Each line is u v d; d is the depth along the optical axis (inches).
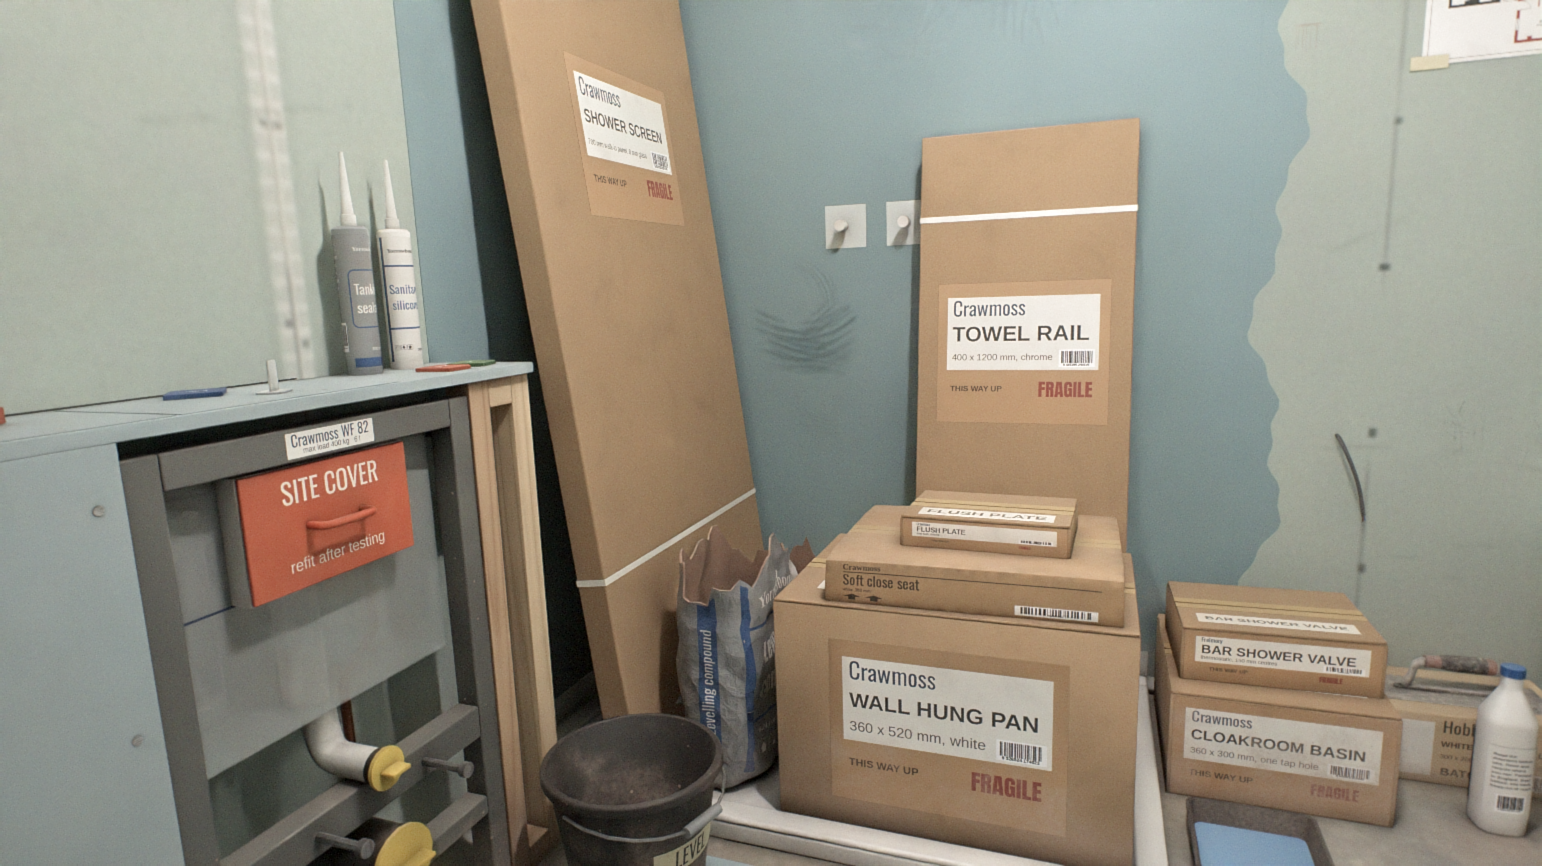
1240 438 73.15
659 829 49.84
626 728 58.89
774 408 87.68
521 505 55.93
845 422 85.27
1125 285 69.75
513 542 56.62
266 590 39.15
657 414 71.14
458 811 51.93
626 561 64.64
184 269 42.91
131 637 32.93
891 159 79.42
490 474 52.95
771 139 83.08
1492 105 63.59
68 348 38.17
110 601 32.19
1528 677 68.81
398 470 46.37
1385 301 67.94
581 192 63.72
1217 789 62.91
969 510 59.42
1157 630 76.45
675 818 50.24
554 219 60.21
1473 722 62.62
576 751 56.87
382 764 43.93
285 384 45.95
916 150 78.50
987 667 54.01
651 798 59.16
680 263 77.67
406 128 56.22
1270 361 71.44
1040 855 54.90
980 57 75.28
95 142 38.97
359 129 52.75
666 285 74.77
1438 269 66.39
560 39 63.06
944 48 76.20
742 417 87.31
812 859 58.23
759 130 83.34
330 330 51.16
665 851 50.47
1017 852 55.41
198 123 43.37
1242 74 68.69
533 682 58.02
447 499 50.62
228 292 45.11
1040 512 58.27
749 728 62.93
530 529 56.86
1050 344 71.98
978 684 54.41
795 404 86.80
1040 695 53.12
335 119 51.08
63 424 32.74
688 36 84.26
